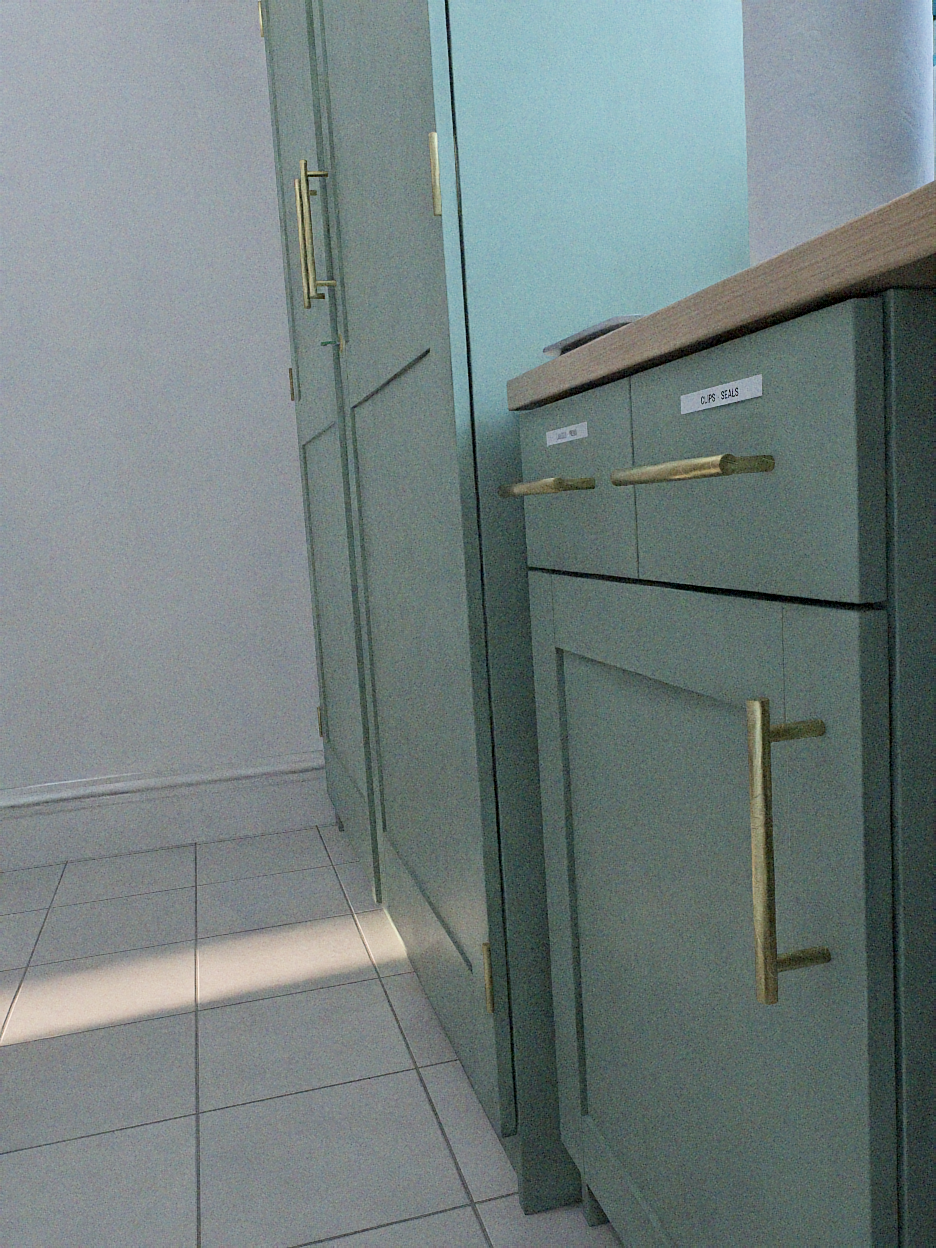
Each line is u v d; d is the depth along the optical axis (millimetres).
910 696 526
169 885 2238
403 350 1215
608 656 840
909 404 509
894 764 531
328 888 2157
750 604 616
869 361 503
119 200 2362
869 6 577
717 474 557
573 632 915
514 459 1034
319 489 2178
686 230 1058
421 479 1216
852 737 530
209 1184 1211
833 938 563
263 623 2542
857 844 534
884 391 512
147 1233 1133
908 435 510
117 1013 1657
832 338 515
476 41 983
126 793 2484
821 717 555
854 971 547
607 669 866
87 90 2322
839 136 588
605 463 808
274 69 2255
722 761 684
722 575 645
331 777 2419
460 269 1003
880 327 502
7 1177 1249
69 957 1890
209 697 2525
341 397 1699
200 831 2533
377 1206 1153
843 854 547
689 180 1054
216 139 2404
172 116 2374
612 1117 957
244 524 2507
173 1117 1354
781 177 611
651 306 1056
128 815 2484
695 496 670
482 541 1034
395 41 1137
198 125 2391
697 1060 766
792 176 605
